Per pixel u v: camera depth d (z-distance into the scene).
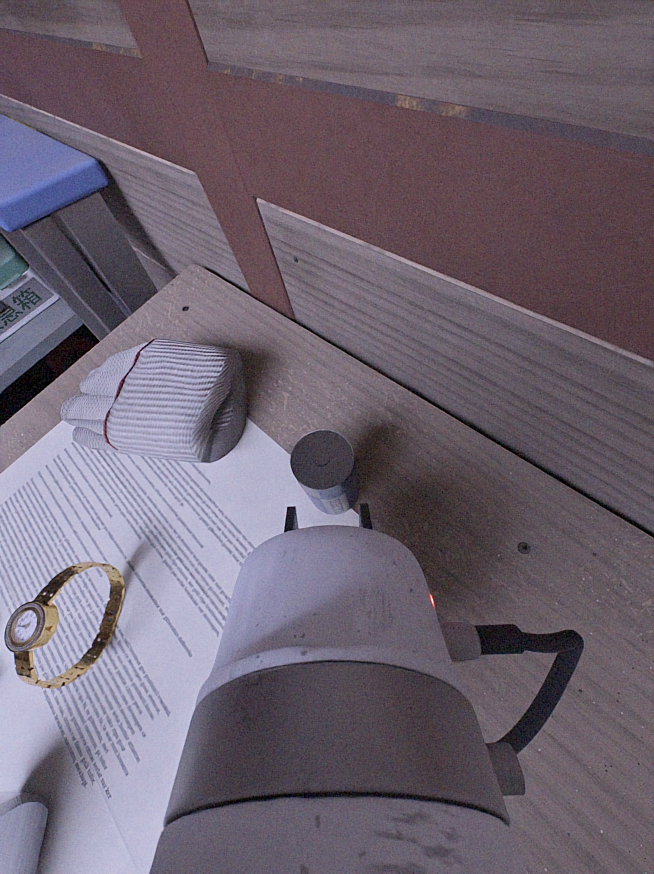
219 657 0.096
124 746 0.185
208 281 0.336
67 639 0.215
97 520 0.246
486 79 0.093
